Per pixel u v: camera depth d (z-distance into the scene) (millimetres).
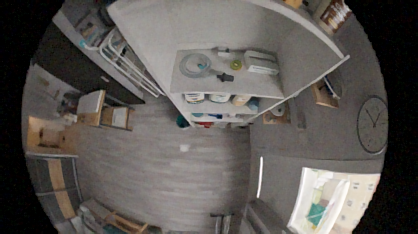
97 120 854
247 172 1505
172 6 238
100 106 888
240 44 445
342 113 230
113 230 685
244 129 1635
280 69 445
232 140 1605
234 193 1440
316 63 204
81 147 1536
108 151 1551
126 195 1391
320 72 197
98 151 1542
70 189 837
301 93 581
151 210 1355
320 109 408
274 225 672
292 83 371
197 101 712
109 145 1575
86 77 651
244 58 483
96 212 887
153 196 1419
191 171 1518
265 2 78
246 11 251
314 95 266
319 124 419
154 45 253
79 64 428
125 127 1480
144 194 1419
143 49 204
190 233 1258
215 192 1449
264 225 735
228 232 1260
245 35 382
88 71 581
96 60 607
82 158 1479
